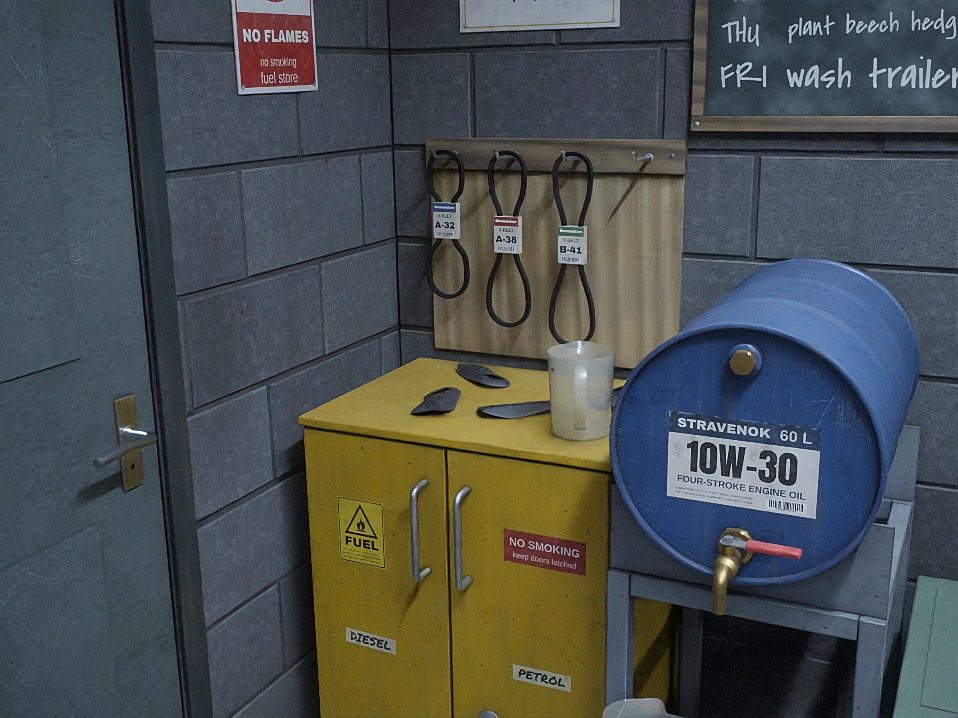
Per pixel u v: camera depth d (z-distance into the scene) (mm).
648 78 2022
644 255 2096
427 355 2383
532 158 2141
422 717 1998
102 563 1634
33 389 1487
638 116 2048
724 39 1936
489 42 2146
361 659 2031
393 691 2014
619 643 1677
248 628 1995
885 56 1825
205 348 1808
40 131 1452
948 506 1961
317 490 1983
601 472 1717
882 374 1540
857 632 1505
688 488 1533
